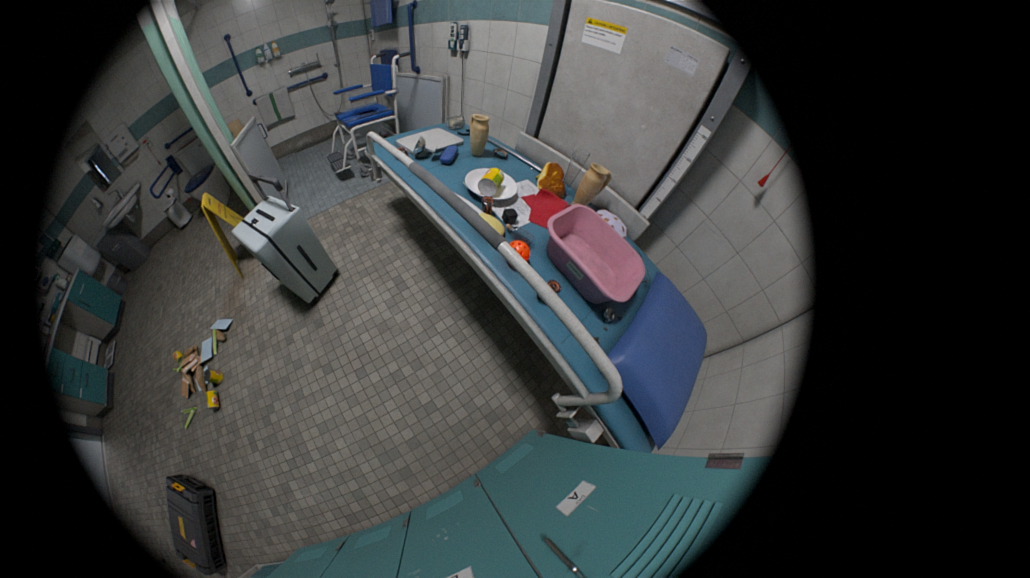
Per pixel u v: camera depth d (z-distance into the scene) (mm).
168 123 1016
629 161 569
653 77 303
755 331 261
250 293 1221
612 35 311
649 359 356
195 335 1049
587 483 259
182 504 346
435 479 716
